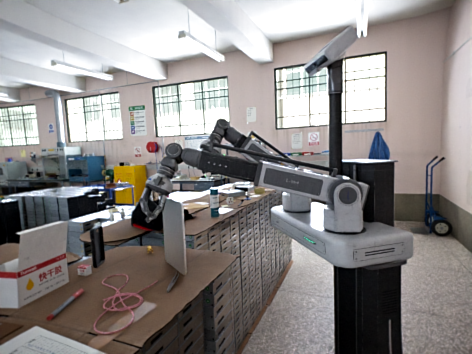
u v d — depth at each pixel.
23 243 0.817
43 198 3.837
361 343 1.176
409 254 0.941
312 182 0.978
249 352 2.012
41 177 8.196
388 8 4.470
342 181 0.944
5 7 3.801
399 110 5.040
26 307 0.830
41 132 8.609
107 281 0.965
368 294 1.140
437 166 4.907
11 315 0.801
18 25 3.884
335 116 1.147
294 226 1.158
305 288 2.880
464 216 3.800
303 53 5.557
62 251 0.946
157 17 4.422
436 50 4.766
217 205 1.755
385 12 4.595
